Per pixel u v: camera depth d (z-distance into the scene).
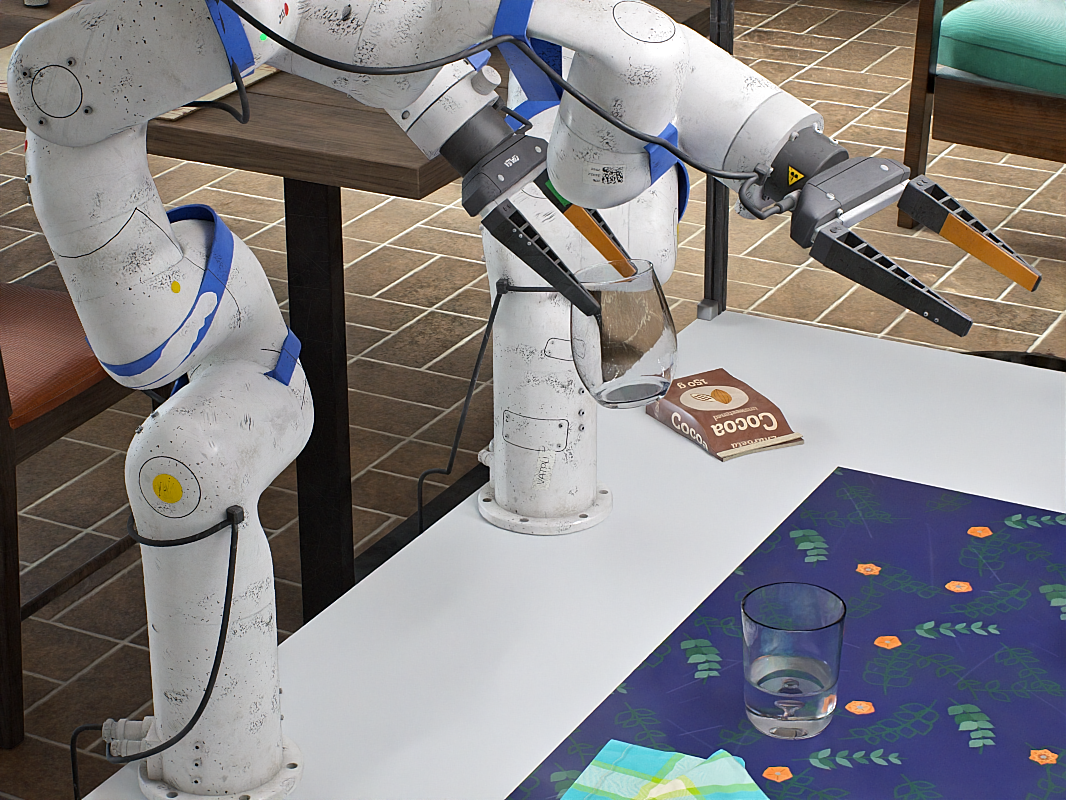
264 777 1.938
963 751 1.996
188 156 3.395
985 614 2.202
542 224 2.251
